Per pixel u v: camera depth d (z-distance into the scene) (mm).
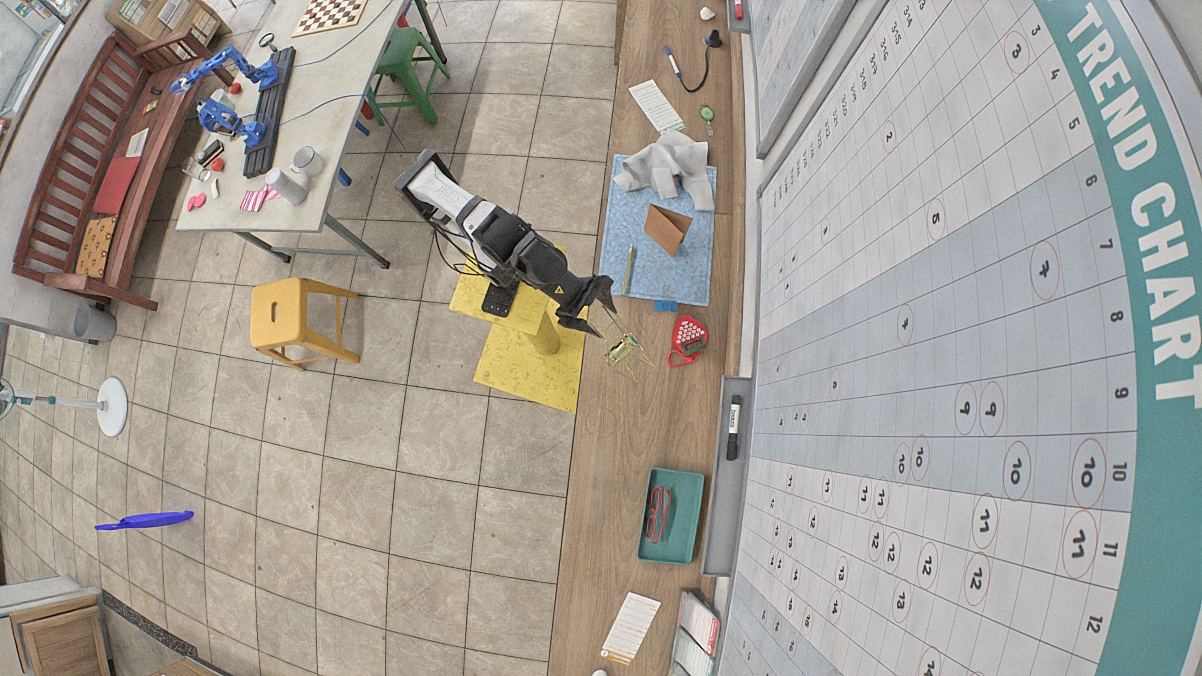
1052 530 195
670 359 1128
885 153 450
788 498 643
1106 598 137
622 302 1150
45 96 1288
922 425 362
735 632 745
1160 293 133
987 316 290
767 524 707
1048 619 175
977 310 302
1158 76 107
